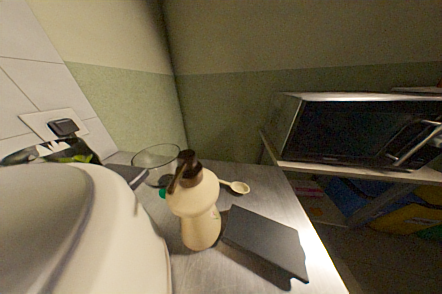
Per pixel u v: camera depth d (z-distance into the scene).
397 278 0.646
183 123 0.978
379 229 0.835
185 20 0.615
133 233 0.071
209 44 0.651
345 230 0.679
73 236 0.053
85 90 0.321
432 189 0.667
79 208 0.062
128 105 0.456
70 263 0.051
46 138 0.253
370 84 0.608
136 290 0.061
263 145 0.864
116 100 0.408
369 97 0.356
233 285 0.133
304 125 0.395
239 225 0.170
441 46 0.496
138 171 0.148
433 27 0.473
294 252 0.141
